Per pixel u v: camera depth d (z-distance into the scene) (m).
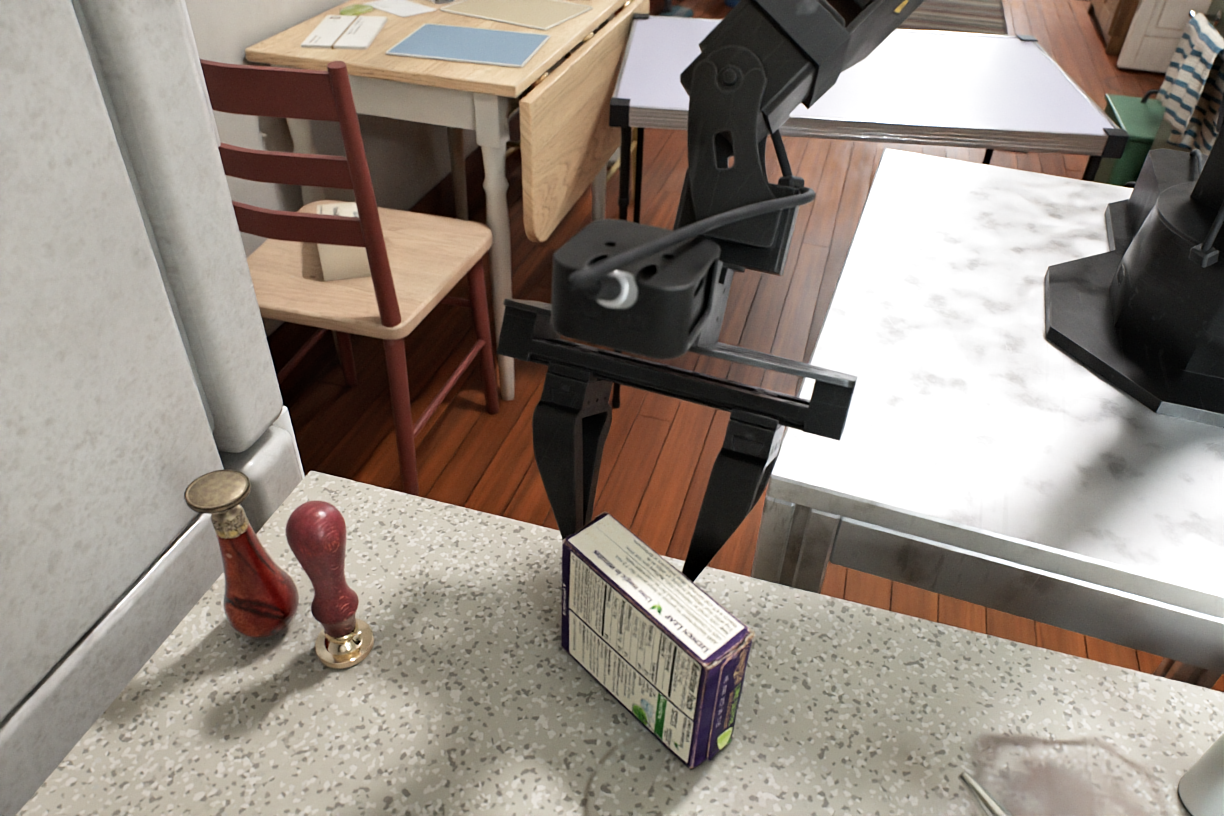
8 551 0.375
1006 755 0.385
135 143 0.406
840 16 0.335
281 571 0.411
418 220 1.755
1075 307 0.591
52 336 0.374
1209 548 0.433
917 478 0.467
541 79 1.637
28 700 0.405
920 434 0.496
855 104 1.634
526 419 1.990
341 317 1.475
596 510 1.772
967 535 0.443
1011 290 0.624
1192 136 1.787
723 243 0.360
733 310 2.378
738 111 0.341
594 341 0.284
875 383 0.532
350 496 0.497
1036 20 4.776
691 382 0.365
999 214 0.719
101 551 0.426
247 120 1.714
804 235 2.733
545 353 0.382
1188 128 1.809
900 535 0.461
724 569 1.661
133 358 0.421
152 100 0.401
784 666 0.417
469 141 2.694
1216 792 0.353
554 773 0.372
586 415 0.384
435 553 0.465
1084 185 0.769
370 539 0.472
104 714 0.387
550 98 1.637
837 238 2.722
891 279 0.631
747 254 0.358
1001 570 0.450
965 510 0.449
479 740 0.383
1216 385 0.526
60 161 0.361
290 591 0.412
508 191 2.912
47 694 0.412
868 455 0.480
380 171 2.228
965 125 1.567
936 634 0.434
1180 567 0.423
